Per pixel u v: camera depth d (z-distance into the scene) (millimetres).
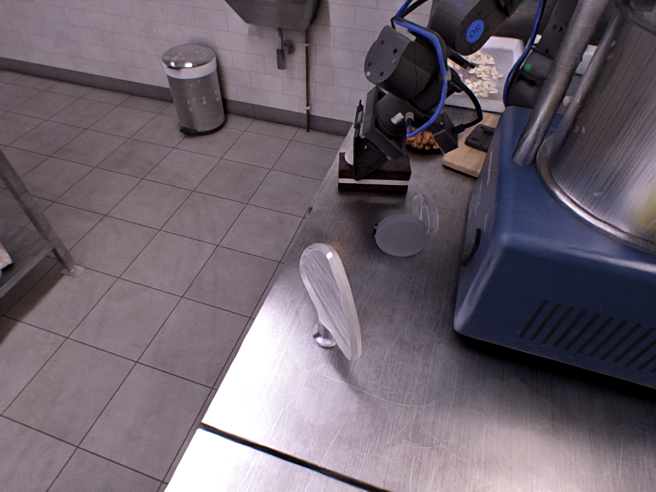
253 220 1957
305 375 479
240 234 1892
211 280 1709
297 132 2480
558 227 384
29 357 1464
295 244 620
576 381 478
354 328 404
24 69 2917
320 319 481
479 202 537
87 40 2568
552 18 599
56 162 2244
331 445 427
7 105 2648
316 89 2305
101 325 1557
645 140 325
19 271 1473
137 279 1708
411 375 481
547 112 402
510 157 461
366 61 520
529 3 1107
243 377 476
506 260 389
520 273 394
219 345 1507
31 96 2731
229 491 397
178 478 404
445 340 512
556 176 417
